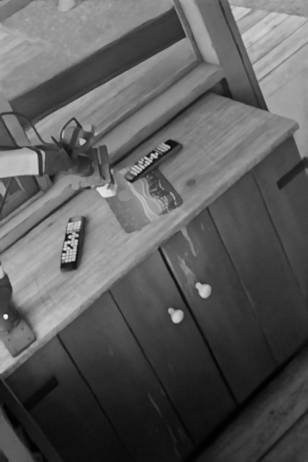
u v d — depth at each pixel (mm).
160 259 1653
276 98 3118
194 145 1882
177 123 2012
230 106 1964
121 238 1689
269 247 1818
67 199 1970
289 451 1782
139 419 1717
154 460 1767
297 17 3672
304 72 3195
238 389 1863
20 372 1527
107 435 1678
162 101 2072
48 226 1867
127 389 1681
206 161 1798
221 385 1830
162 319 1691
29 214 1879
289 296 1889
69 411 1610
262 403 1925
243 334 1833
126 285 1620
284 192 1805
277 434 1834
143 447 1741
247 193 1745
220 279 1757
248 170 1719
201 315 1749
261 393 1952
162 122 2020
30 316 1600
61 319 1546
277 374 1979
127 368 1668
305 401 1875
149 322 1674
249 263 1794
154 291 1663
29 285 1695
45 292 1647
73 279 1641
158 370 1716
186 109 2055
